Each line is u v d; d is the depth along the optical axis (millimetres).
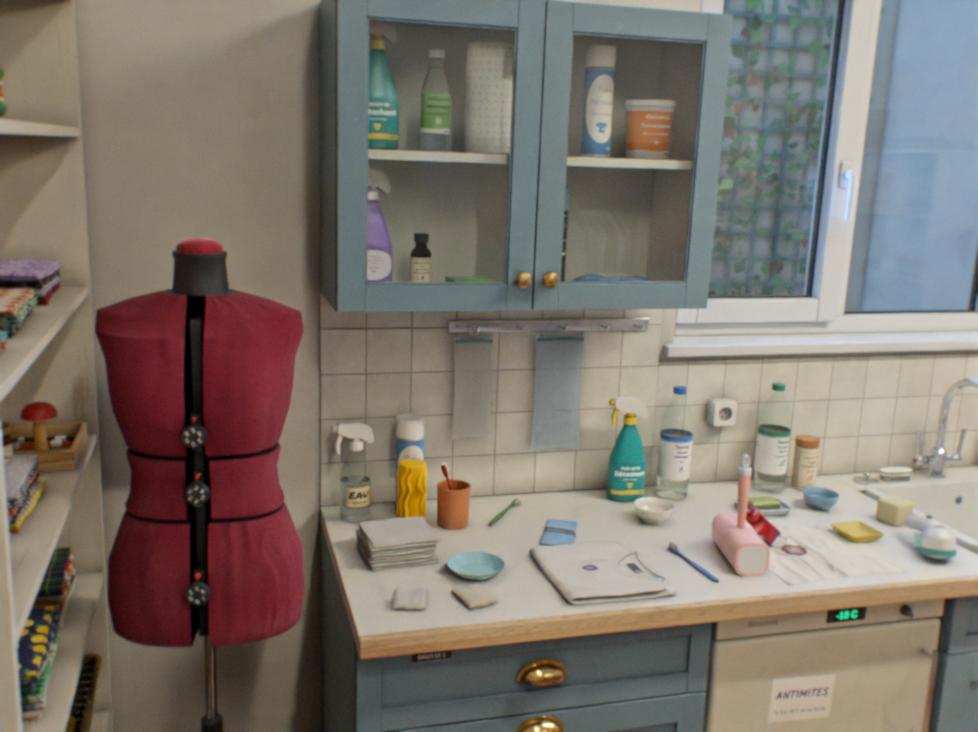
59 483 1775
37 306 1749
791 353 2545
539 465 2441
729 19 2003
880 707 2120
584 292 2048
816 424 2641
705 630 1941
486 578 1951
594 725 1918
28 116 1917
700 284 2118
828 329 2706
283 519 1806
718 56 2014
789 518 2345
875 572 2051
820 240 2640
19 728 1236
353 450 2193
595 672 1901
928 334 2753
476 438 2379
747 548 1995
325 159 2030
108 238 2059
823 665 2052
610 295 2065
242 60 2054
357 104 1838
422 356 2296
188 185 2079
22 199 1946
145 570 1730
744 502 2055
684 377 2499
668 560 2072
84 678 2154
